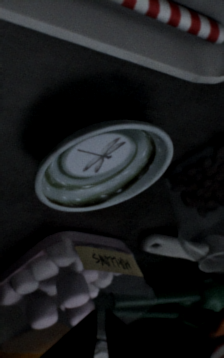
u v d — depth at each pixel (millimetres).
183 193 503
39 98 360
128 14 315
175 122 426
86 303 546
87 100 376
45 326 529
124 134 402
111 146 410
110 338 229
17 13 264
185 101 409
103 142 403
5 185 425
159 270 648
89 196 441
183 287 674
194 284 694
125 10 314
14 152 396
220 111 432
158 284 682
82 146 400
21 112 366
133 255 594
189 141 452
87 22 292
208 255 595
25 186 434
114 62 355
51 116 378
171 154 413
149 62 318
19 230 483
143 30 320
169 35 334
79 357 207
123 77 368
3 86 342
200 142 458
